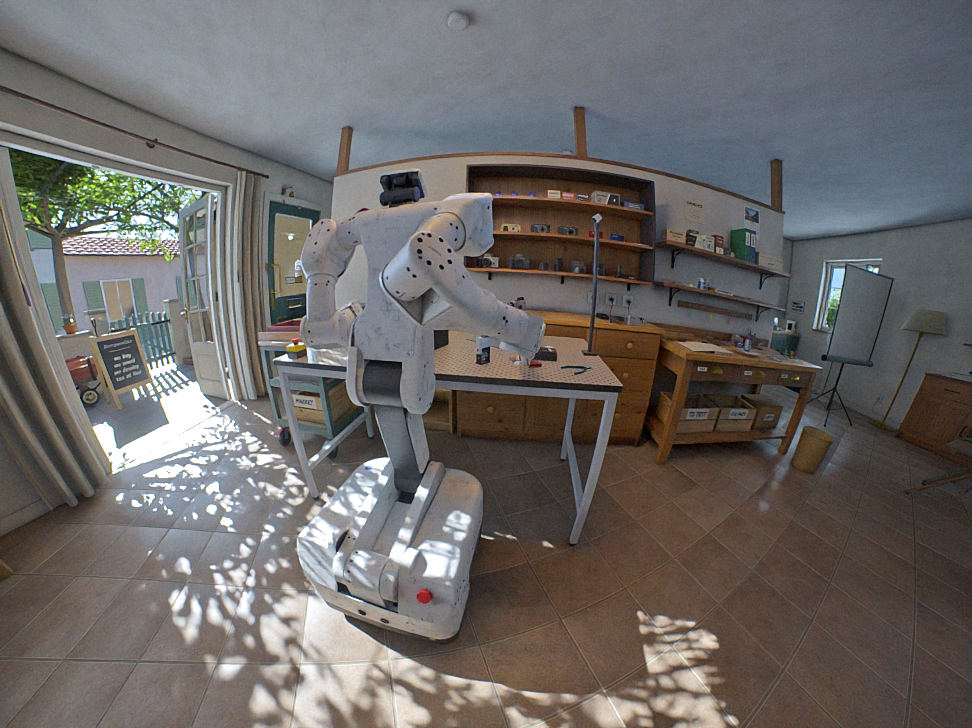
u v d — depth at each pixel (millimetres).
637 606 744
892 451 1156
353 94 1355
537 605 818
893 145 667
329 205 3298
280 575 792
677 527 1098
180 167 1159
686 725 332
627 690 458
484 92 1497
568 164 1741
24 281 512
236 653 453
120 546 596
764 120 1009
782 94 763
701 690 400
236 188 1748
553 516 1296
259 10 544
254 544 894
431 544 724
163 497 937
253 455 1536
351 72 1111
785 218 2342
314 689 434
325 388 1529
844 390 2180
